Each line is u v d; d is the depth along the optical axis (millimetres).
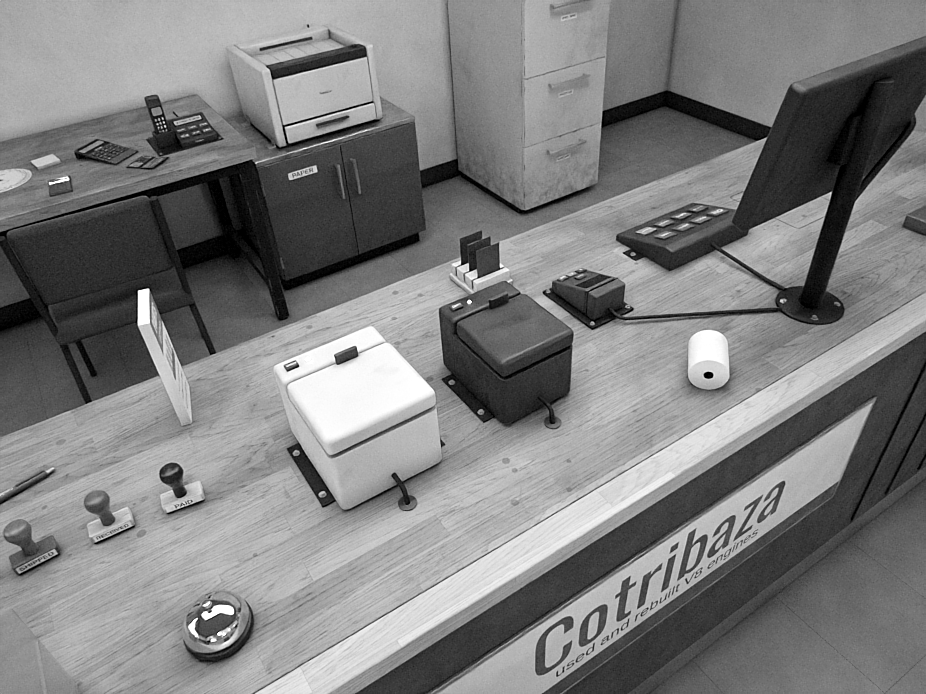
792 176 1108
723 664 1710
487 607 916
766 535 1508
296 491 1044
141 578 943
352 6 3084
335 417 946
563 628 1164
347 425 933
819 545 1818
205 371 1273
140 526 1011
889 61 1038
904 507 2030
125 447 1136
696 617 1556
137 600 918
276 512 1016
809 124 1025
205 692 819
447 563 934
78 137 2603
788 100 989
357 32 3155
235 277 3195
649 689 1661
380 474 1003
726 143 3996
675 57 4263
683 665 1714
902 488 2013
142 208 2017
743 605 1731
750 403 1132
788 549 1678
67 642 878
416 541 964
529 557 934
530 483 1031
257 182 2736
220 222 3211
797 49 3591
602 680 1427
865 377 1352
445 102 3590
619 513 987
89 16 2581
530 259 1501
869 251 1451
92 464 1111
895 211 1568
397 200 3091
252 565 949
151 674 840
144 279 2330
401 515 999
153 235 2091
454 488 1032
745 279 1399
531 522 977
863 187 1198
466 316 1142
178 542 985
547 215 3472
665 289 1388
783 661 1707
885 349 1233
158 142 2456
